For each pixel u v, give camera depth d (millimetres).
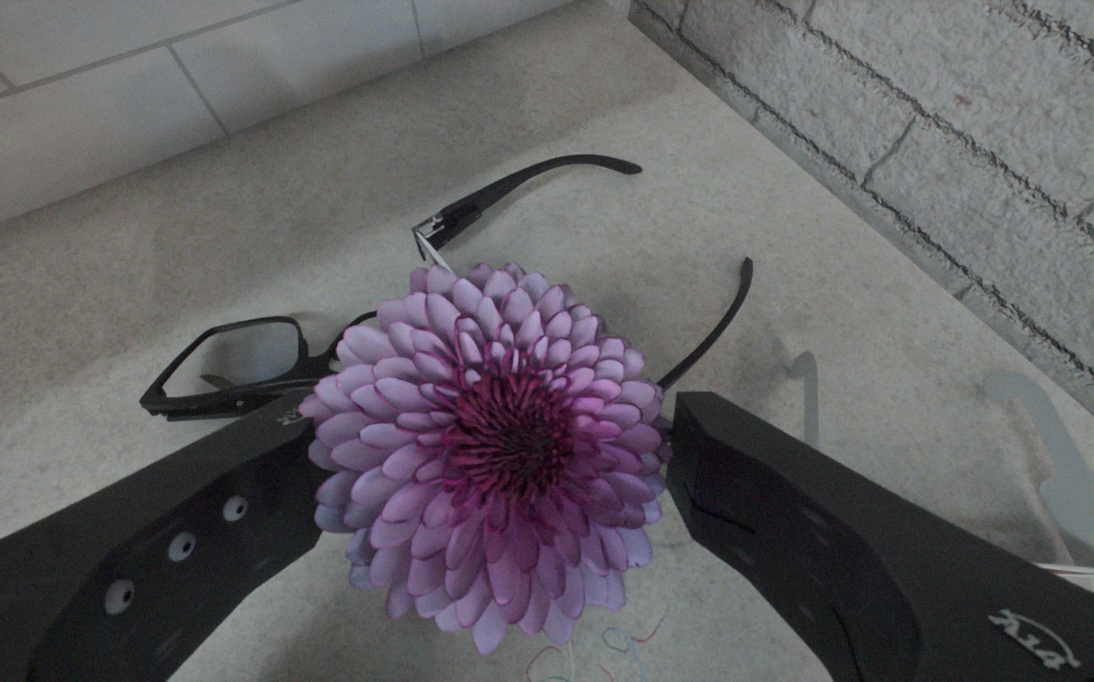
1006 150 303
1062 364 338
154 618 71
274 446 89
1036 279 325
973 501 260
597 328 114
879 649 67
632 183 342
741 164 356
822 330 300
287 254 302
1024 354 355
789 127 414
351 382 98
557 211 328
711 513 102
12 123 269
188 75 301
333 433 97
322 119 352
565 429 99
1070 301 316
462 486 92
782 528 87
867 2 323
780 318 302
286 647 216
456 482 91
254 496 87
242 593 88
